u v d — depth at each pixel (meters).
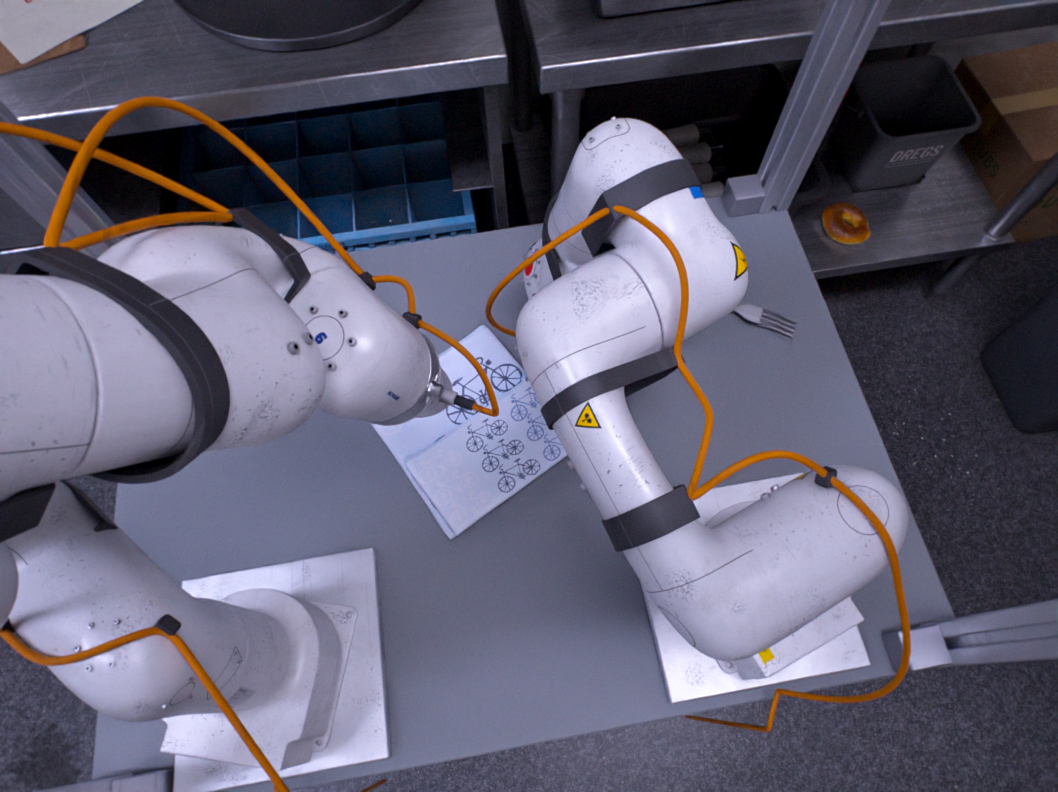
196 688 0.425
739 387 0.773
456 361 0.783
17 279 0.235
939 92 1.401
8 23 0.800
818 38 0.669
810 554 0.402
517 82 1.450
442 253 0.859
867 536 0.408
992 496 1.458
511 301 0.827
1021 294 1.665
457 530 0.692
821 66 0.672
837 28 0.635
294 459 0.747
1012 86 1.493
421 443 0.743
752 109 1.538
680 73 0.853
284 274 0.397
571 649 0.661
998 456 1.495
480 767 1.263
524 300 0.827
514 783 1.251
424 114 1.258
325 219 1.202
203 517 0.722
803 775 1.248
